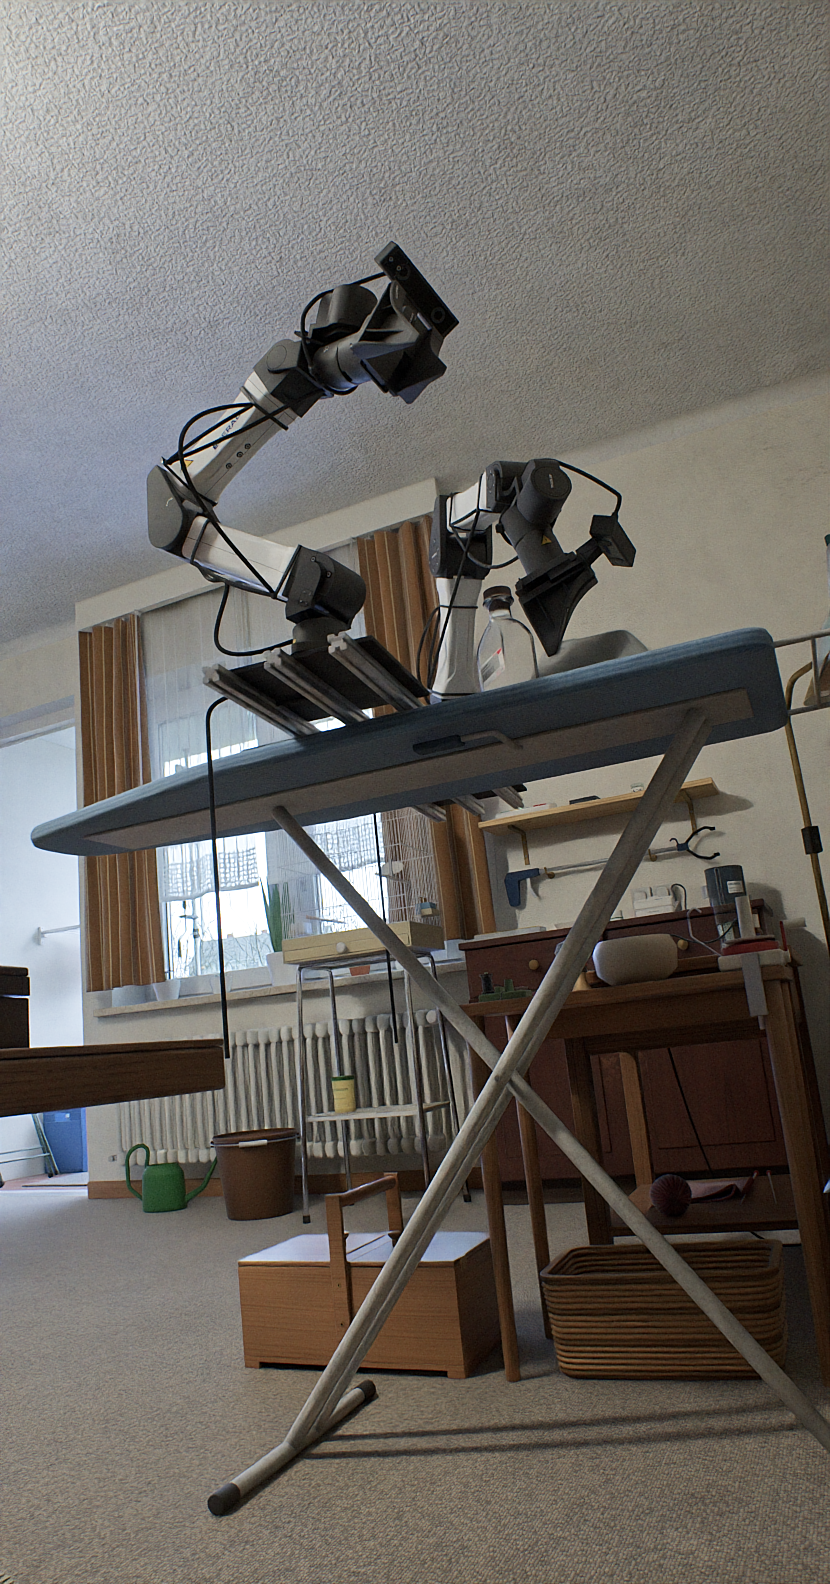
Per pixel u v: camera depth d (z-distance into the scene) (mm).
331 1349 1545
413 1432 1260
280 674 1029
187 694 4206
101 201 2350
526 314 2901
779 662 3226
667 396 3355
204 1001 3876
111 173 2274
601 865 3366
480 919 3351
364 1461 1181
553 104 2203
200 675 4422
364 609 3731
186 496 1282
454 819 3503
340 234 2537
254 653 1154
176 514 1252
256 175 2327
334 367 1168
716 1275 1328
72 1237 3080
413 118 2212
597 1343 1382
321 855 1377
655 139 2318
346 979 3627
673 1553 883
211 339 2878
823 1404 1184
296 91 2115
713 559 3382
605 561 3553
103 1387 1556
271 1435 1295
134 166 2262
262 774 1275
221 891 3901
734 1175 2683
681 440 3507
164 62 2011
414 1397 1392
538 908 3435
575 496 3649
